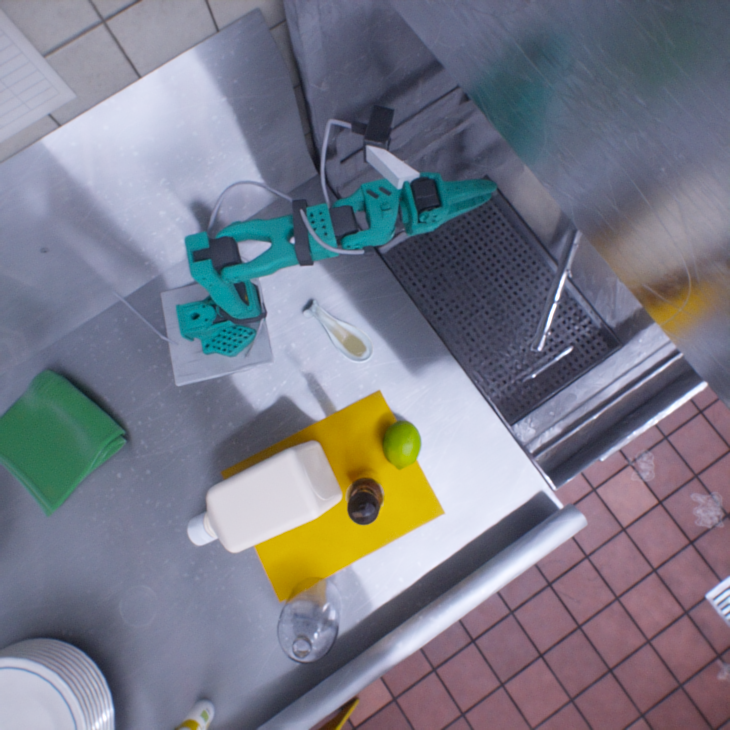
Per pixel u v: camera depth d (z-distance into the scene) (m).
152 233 0.700
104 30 0.473
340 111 0.692
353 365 0.727
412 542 0.680
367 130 0.464
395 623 0.663
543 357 0.855
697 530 1.479
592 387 0.822
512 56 0.257
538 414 0.818
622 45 0.198
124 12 0.469
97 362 0.741
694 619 1.436
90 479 0.711
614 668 1.421
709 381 0.273
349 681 0.597
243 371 0.731
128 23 0.480
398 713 1.421
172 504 0.701
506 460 0.695
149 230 0.690
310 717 0.591
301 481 0.569
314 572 0.676
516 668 1.431
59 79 0.486
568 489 1.513
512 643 1.443
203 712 0.626
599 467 1.521
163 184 0.628
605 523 1.491
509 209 0.889
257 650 0.663
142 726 0.652
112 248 0.677
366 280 0.749
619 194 0.248
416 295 0.882
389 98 0.735
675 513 1.489
